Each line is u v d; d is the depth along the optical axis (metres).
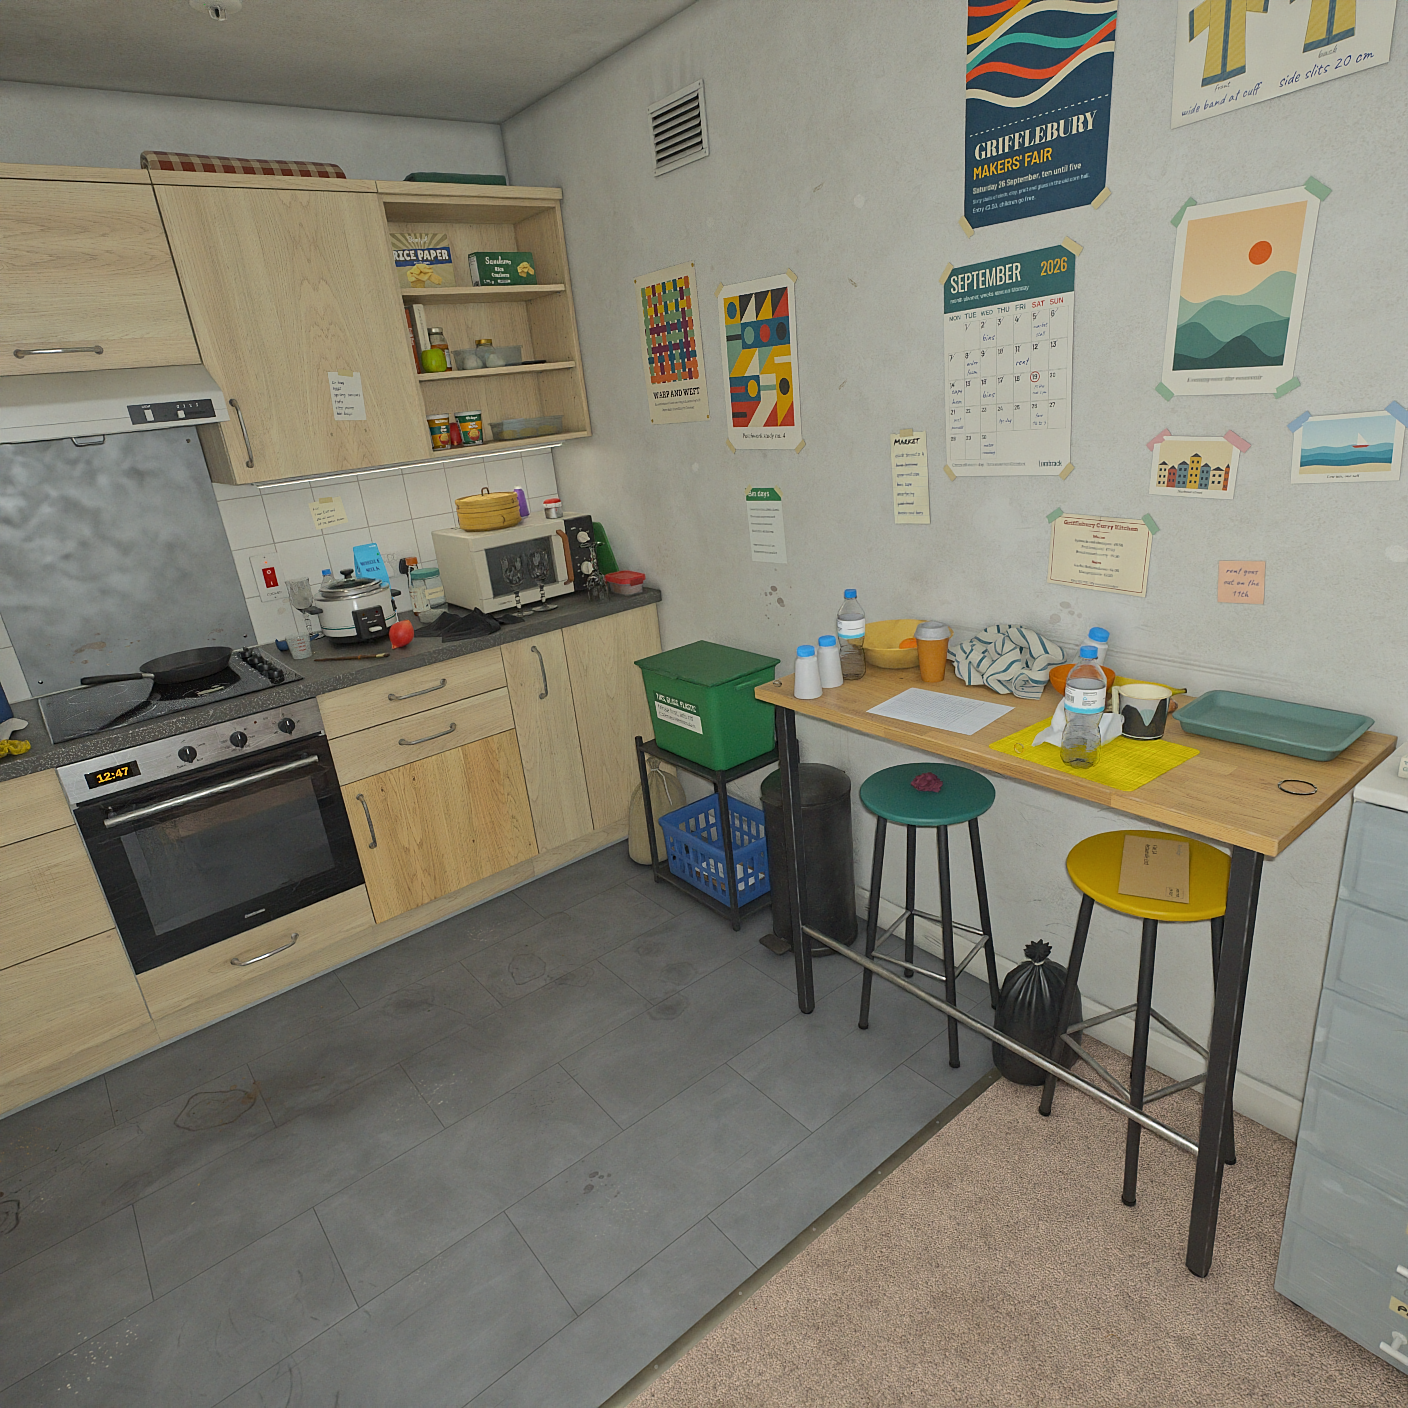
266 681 2.442
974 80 1.720
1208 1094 1.463
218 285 2.332
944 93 1.776
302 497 2.862
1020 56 1.642
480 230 3.017
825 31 1.943
